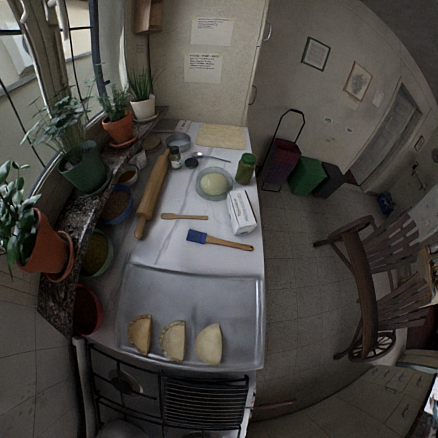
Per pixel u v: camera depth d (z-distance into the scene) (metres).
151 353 0.236
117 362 0.190
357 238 1.087
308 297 1.114
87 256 0.311
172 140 0.694
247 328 0.305
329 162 1.694
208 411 0.128
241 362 0.248
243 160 0.487
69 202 0.288
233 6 0.251
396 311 0.454
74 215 0.272
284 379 0.642
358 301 0.740
